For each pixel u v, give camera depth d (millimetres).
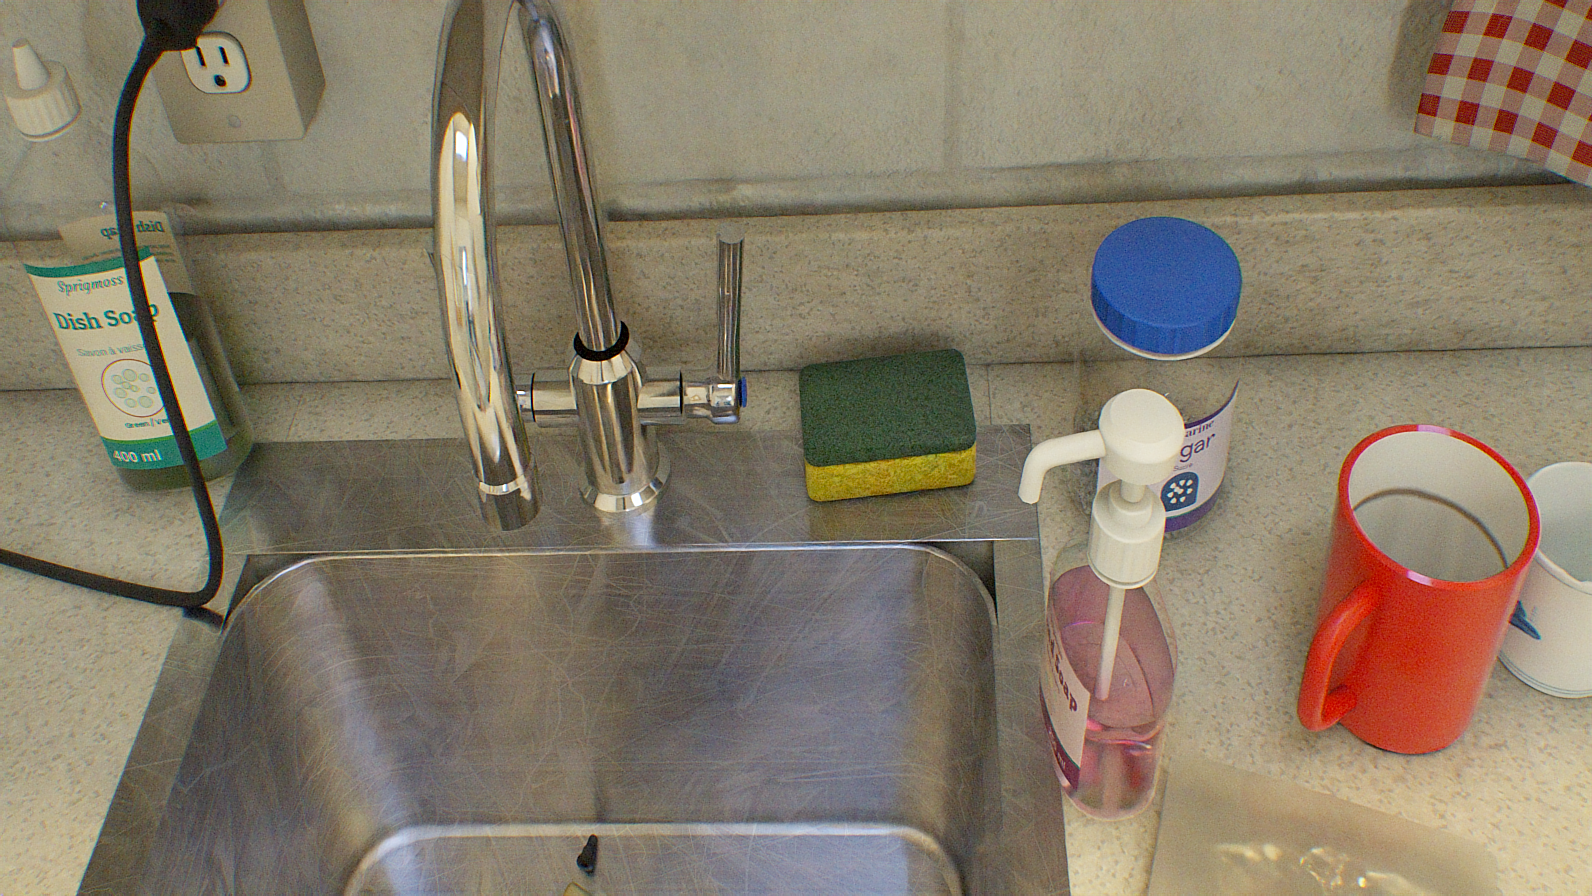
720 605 794
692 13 767
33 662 762
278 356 868
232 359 871
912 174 822
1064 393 826
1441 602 604
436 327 849
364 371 871
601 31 776
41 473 850
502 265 820
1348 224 777
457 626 814
